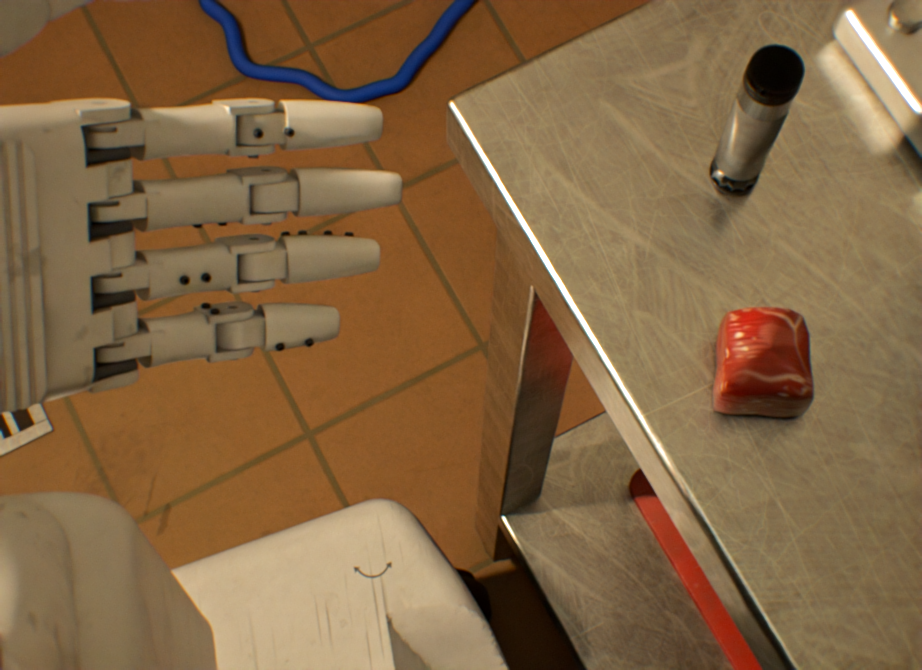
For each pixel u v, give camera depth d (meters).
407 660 1.098
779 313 0.581
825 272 0.623
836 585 0.580
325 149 1.642
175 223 0.423
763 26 0.661
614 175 0.638
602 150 0.642
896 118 0.639
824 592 0.579
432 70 1.674
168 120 0.413
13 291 0.385
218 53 1.682
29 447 1.530
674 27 0.661
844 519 0.588
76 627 0.333
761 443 0.598
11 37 0.351
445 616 1.100
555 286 0.624
